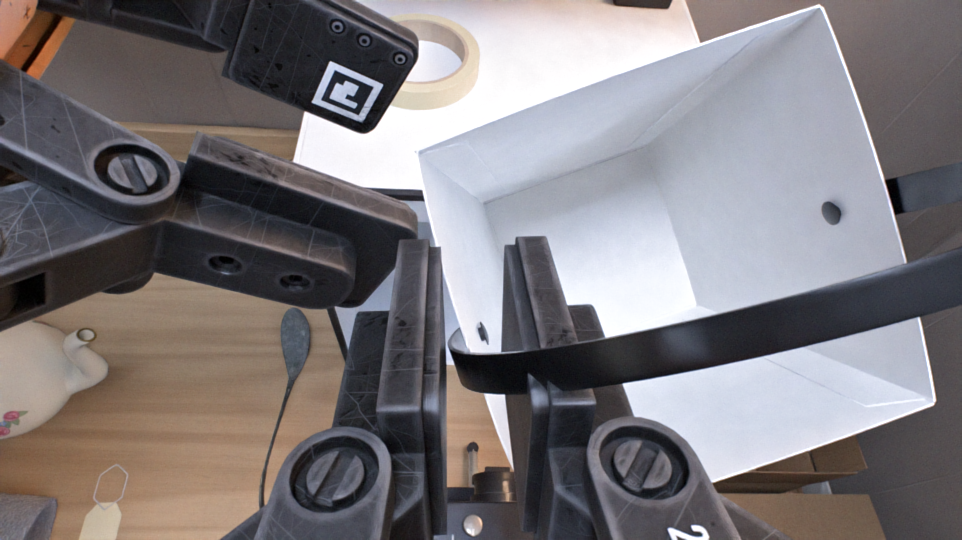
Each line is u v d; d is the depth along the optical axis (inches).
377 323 3.37
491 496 18.85
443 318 3.78
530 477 2.79
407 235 3.88
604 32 19.37
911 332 5.30
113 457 22.63
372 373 3.02
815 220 6.05
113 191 2.89
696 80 6.13
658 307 9.31
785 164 6.18
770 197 6.62
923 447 40.38
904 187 4.96
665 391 7.14
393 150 15.76
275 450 23.20
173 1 4.97
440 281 3.33
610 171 9.11
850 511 41.04
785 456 5.32
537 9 19.85
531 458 2.70
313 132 15.93
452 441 23.87
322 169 15.21
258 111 28.96
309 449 2.36
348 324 24.83
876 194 5.19
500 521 18.18
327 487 2.26
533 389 2.56
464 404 24.77
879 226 5.28
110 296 26.49
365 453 2.42
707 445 5.87
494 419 5.32
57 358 22.03
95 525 21.24
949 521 38.07
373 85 5.33
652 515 2.07
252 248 3.47
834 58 5.05
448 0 19.80
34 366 21.10
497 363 2.87
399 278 3.23
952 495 37.93
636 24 19.75
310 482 2.23
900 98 28.02
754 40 5.28
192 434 23.33
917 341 5.26
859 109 5.02
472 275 6.46
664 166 8.74
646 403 7.03
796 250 6.50
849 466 41.89
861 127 5.07
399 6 19.43
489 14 19.51
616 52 18.81
